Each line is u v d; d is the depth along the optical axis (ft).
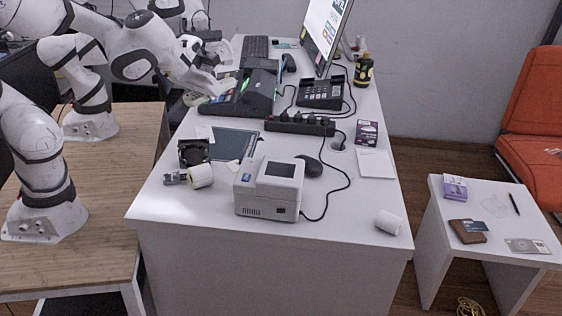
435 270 5.032
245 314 3.940
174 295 3.875
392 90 8.034
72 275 3.255
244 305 3.849
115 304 4.349
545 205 5.299
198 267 3.571
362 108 5.015
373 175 3.823
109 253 3.456
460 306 5.394
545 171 5.444
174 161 3.915
